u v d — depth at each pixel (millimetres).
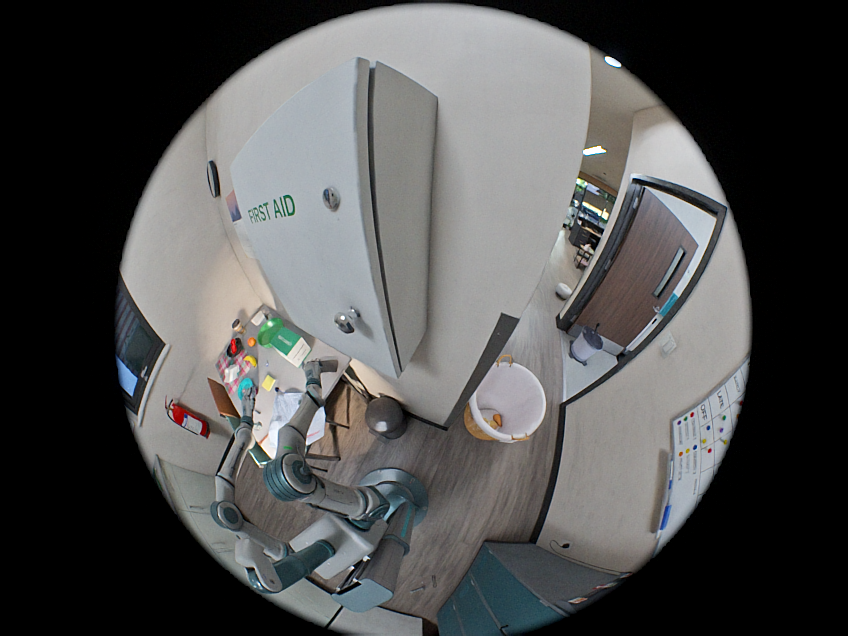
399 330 285
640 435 397
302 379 761
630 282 1138
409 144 126
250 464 766
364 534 247
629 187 621
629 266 1057
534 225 199
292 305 336
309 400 442
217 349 738
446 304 370
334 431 1210
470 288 319
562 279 2935
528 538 614
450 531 746
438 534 728
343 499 251
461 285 323
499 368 1114
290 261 214
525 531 671
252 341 822
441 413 981
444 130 145
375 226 151
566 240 4816
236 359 750
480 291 315
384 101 67
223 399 582
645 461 271
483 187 190
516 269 258
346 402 1392
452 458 1155
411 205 185
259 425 391
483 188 191
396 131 101
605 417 756
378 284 188
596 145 1266
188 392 409
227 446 708
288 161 93
